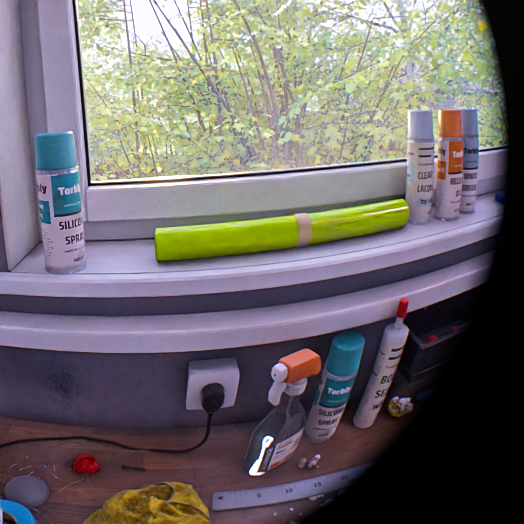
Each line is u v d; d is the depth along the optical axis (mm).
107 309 589
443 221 475
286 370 394
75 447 558
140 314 577
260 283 502
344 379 408
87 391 612
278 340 476
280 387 397
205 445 511
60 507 407
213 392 492
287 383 413
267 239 551
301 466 378
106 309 589
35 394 637
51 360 621
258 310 522
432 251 421
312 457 392
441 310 435
